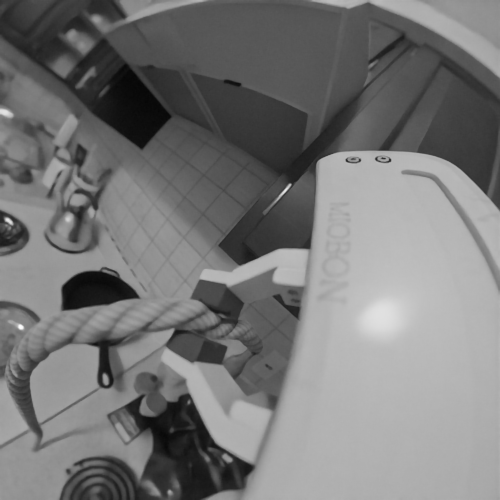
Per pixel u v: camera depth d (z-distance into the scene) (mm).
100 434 150
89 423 153
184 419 268
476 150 119
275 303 486
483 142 113
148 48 218
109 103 397
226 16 101
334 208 51
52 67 487
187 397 310
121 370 303
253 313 497
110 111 422
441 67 133
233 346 501
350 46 85
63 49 447
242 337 76
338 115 204
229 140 518
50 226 364
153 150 645
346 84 141
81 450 104
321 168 73
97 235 585
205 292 61
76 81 500
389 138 158
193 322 51
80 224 434
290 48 112
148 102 509
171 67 271
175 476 145
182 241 567
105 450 131
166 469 150
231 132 447
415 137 151
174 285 562
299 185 179
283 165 416
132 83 401
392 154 59
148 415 171
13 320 170
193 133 604
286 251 58
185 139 610
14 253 238
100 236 582
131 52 258
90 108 375
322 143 196
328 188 60
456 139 130
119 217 655
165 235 586
